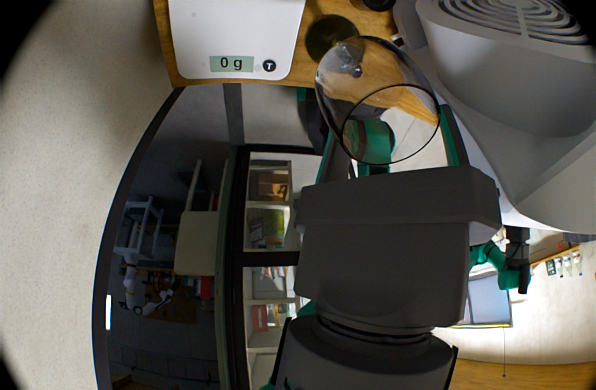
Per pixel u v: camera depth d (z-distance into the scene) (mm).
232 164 1278
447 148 82
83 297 90
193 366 1830
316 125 1081
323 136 1172
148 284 1988
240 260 1006
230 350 804
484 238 64
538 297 788
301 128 1289
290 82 234
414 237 65
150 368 1605
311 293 86
